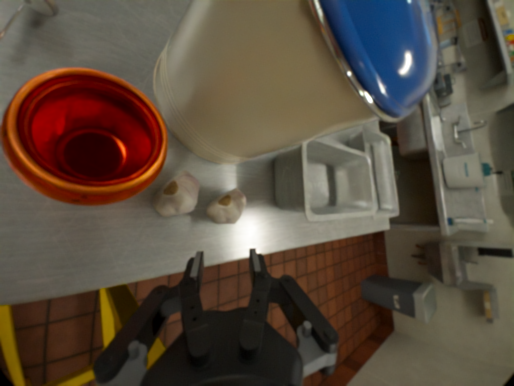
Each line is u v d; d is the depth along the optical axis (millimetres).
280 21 143
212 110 240
